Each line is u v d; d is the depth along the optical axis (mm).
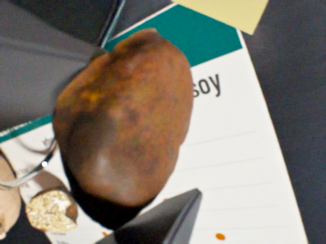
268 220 153
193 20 124
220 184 158
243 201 156
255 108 129
